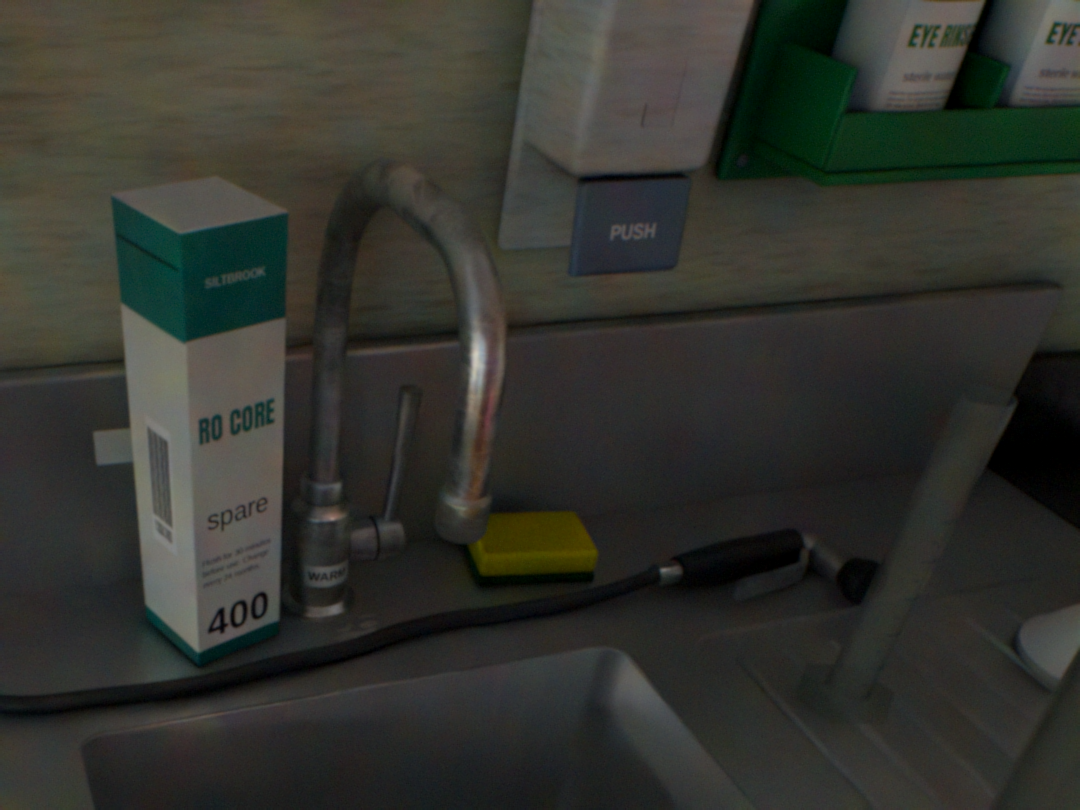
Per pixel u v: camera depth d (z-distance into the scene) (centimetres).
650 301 89.7
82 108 67.8
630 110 69.3
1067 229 98.3
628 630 87.7
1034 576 97.0
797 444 102.3
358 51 70.5
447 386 86.4
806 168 77.3
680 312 91.3
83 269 74.2
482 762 90.9
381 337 84.4
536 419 91.2
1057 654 85.5
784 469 103.9
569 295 87.0
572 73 68.9
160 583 80.6
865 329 95.8
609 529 98.6
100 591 87.7
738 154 81.9
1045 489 108.4
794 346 94.6
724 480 102.5
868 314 94.8
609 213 73.4
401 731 85.2
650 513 101.0
